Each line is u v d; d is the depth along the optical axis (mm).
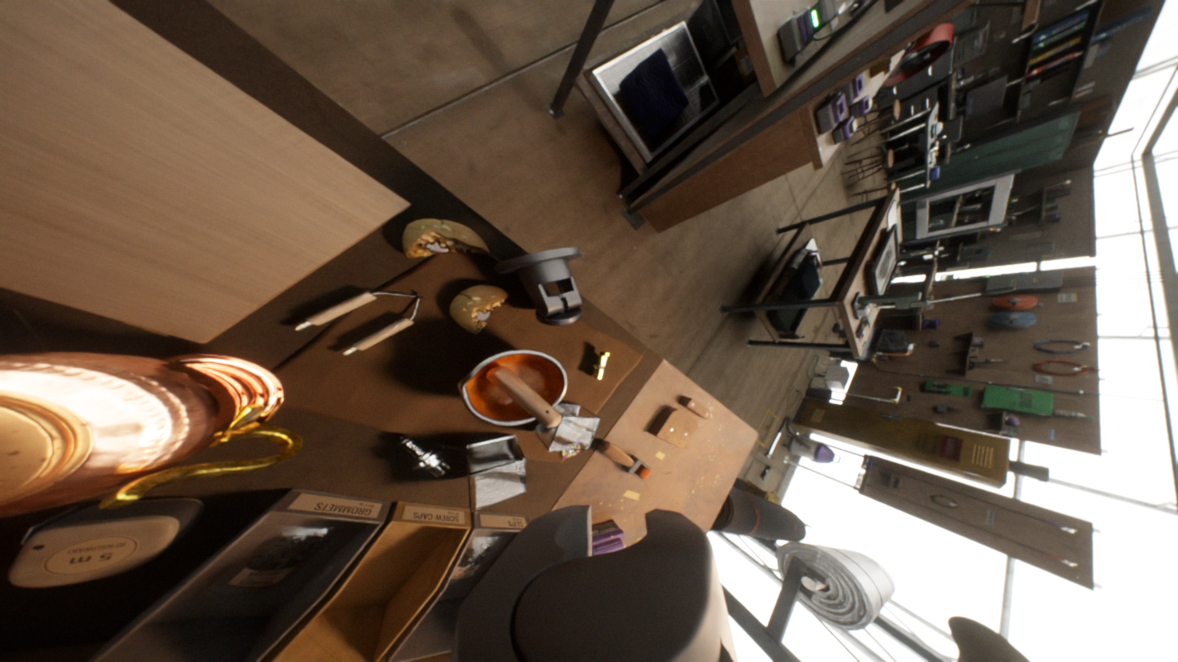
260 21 737
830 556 755
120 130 194
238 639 246
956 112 3999
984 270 4089
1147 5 2831
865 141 3955
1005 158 4048
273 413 231
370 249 285
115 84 191
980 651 679
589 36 906
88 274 194
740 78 1457
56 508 201
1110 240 3419
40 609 202
